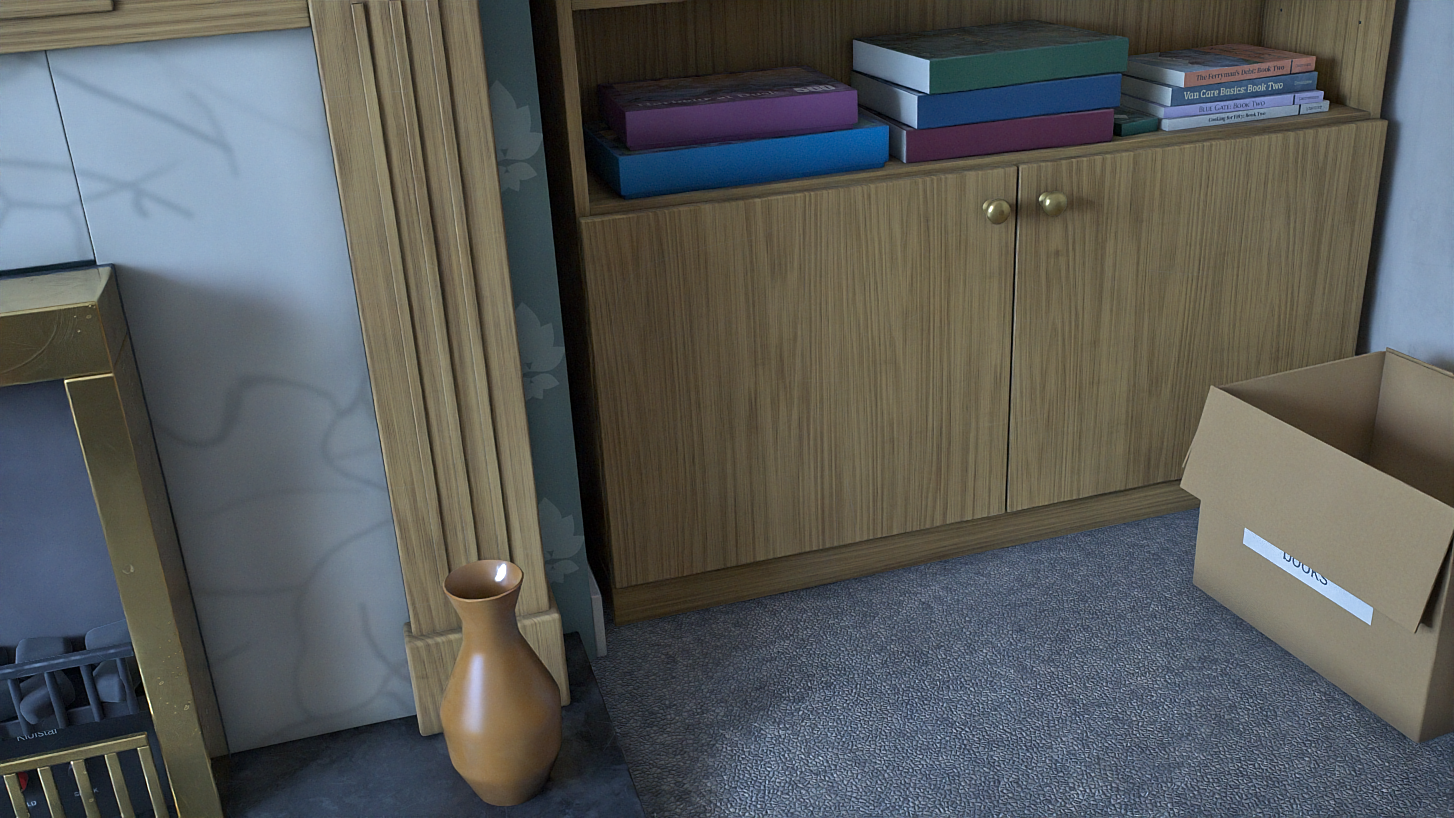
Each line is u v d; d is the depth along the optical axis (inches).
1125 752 61.20
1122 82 77.16
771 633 71.75
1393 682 61.36
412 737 61.66
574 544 67.52
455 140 52.63
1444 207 74.12
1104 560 77.05
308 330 55.16
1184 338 76.20
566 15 60.50
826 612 73.41
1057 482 77.29
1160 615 71.49
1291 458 64.46
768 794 59.75
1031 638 70.09
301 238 53.73
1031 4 77.77
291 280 54.22
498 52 57.72
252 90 51.19
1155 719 63.31
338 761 60.29
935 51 68.89
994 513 76.77
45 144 49.77
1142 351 75.67
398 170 52.52
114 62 49.45
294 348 55.26
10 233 50.52
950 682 66.86
